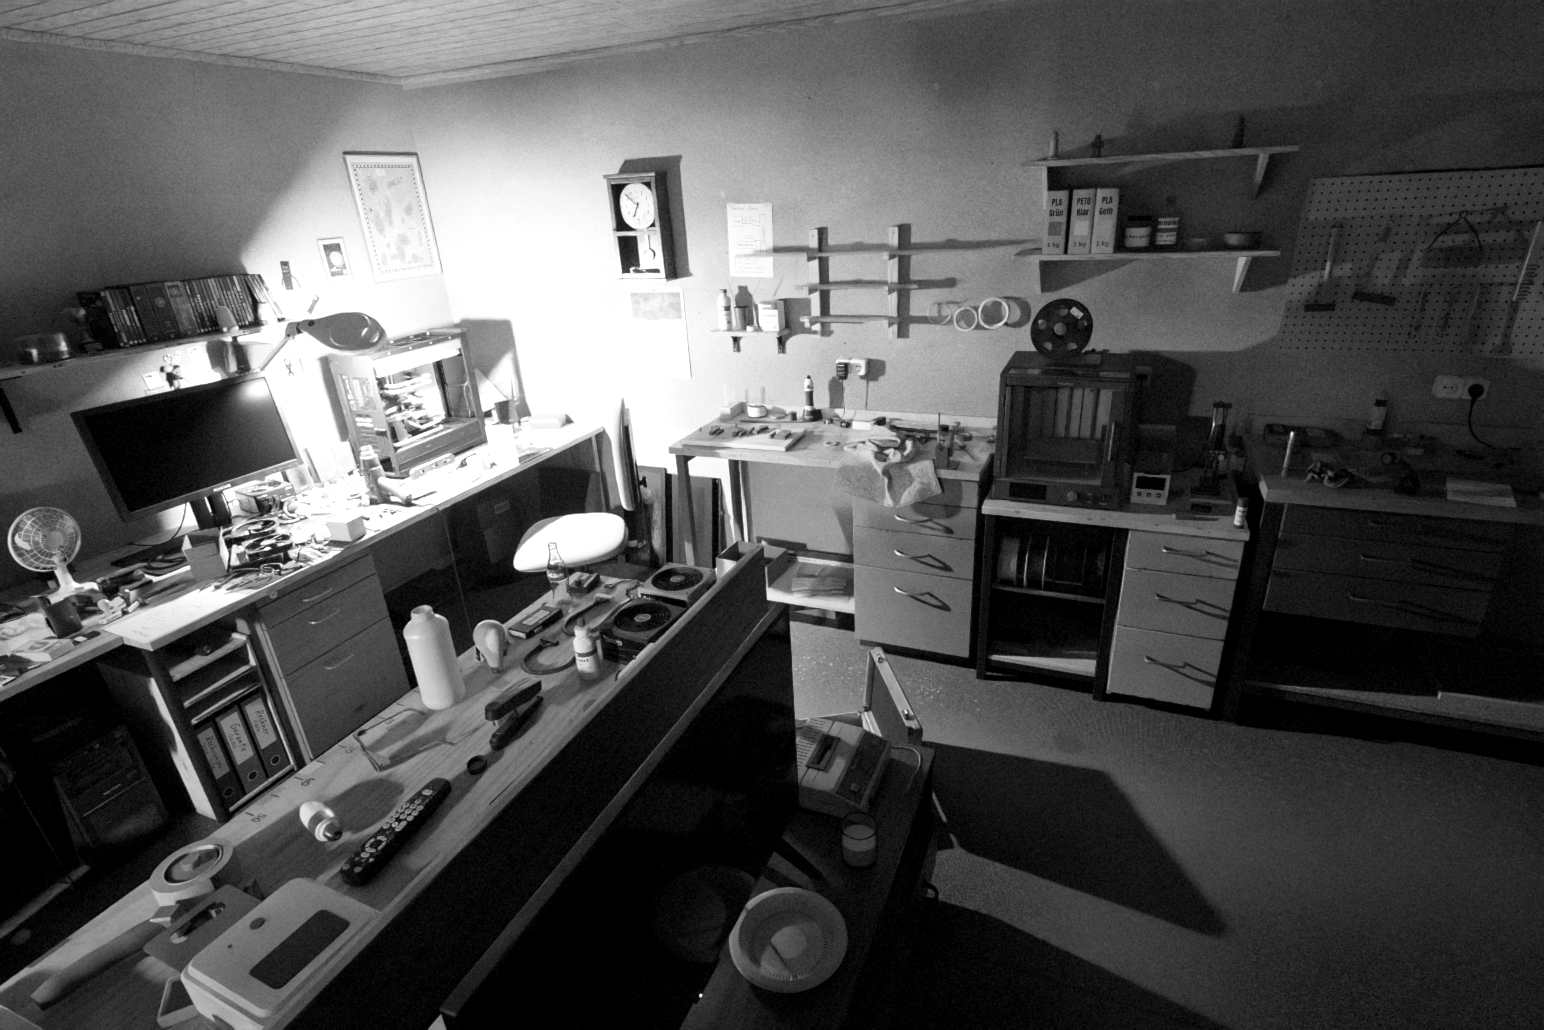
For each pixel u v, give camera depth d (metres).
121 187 2.733
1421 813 2.326
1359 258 2.537
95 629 2.271
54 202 2.568
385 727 1.587
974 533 2.863
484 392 4.198
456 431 3.646
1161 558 2.587
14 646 2.165
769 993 1.408
